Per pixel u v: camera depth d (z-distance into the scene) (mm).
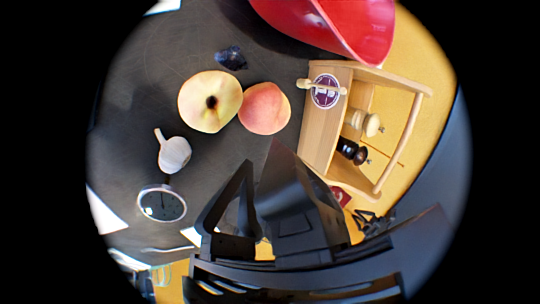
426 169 407
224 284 58
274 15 79
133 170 128
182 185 202
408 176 540
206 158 210
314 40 96
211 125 126
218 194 86
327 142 243
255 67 175
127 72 67
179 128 157
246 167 117
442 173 368
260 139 257
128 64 63
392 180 647
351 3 106
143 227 171
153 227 190
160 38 73
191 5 67
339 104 196
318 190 67
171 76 113
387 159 658
